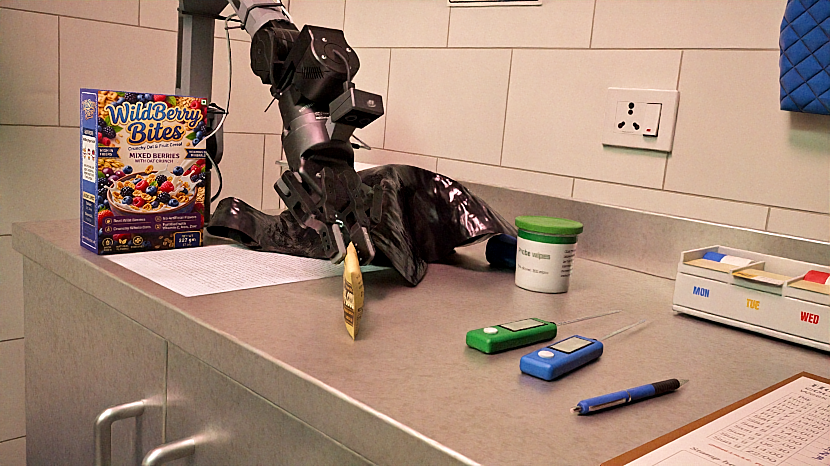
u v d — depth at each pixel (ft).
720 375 2.094
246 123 5.326
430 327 2.322
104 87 4.556
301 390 1.852
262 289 2.607
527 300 2.760
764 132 3.102
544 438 1.590
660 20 3.390
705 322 2.656
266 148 5.489
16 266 4.382
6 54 4.135
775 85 3.057
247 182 5.425
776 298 2.462
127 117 2.886
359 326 2.272
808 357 2.335
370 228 2.613
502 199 4.006
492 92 4.116
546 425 1.658
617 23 3.544
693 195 3.340
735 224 3.215
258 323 2.219
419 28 4.479
